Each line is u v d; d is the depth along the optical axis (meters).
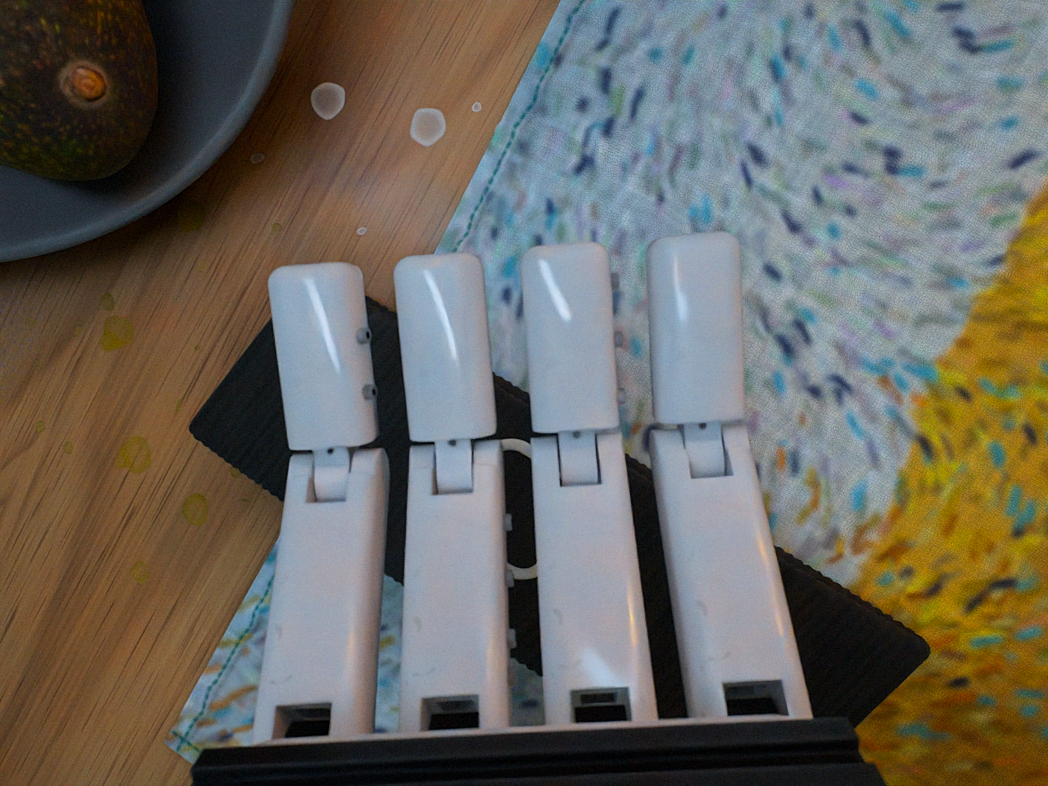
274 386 0.205
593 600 0.110
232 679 0.238
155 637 0.244
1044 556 0.196
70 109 0.182
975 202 0.195
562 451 0.125
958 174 0.196
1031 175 0.193
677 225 0.208
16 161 0.189
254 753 0.087
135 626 0.245
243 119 0.205
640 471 0.205
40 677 0.252
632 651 0.106
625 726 0.092
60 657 0.250
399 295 0.121
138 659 0.245
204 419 0.212
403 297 0.120
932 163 0.197
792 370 0.205
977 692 0.200
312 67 0.226
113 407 0.243
